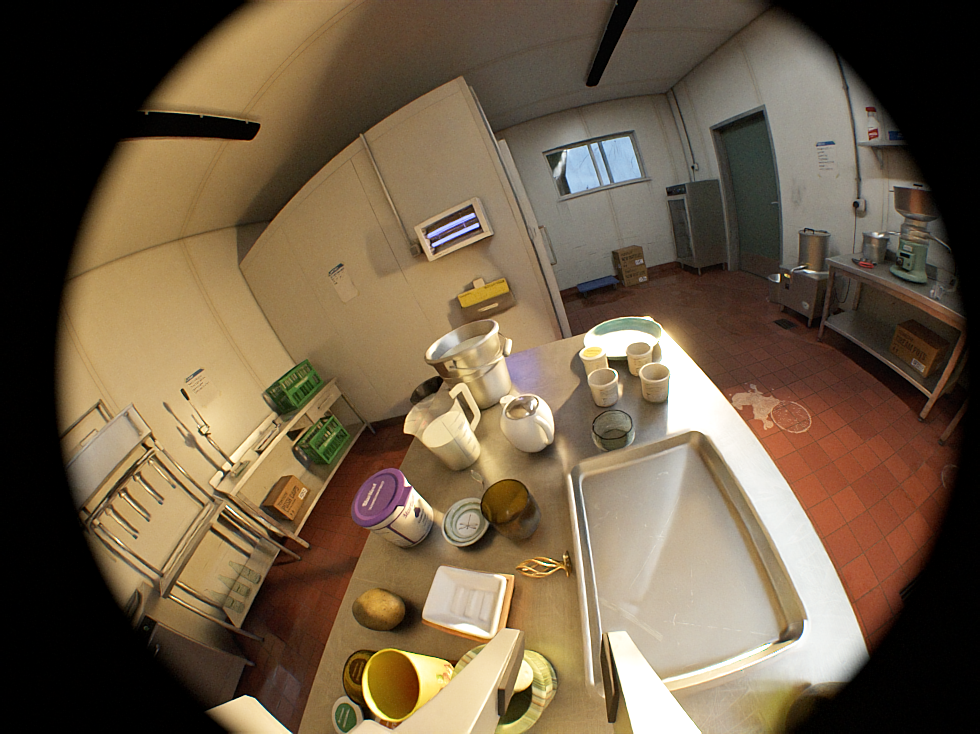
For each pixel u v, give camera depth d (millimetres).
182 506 805
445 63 1066
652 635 175
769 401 1108
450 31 745
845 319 958
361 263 1627
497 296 1664
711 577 198
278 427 1606
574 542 296
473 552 357
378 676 138
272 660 572
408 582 331
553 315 1755
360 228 1478
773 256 1942
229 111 464
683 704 93
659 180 2855
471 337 774
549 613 243
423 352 2023
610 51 1096
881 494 352
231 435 1402
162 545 534
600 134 2610
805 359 1154
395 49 752
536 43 1032
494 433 598
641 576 242
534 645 211
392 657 161
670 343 628
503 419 463
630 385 559
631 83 1800
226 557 972
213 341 1360
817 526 505
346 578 1123
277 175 1359
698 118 1826
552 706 138
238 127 578
